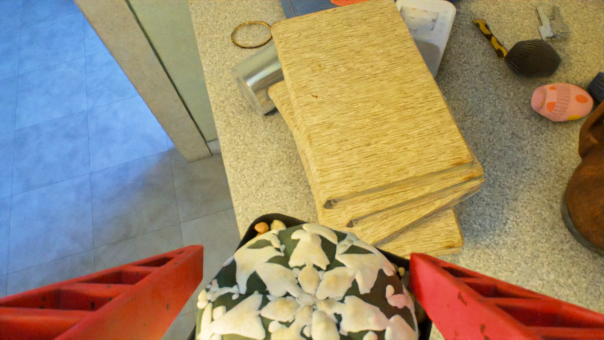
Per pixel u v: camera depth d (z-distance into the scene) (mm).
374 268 113
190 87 1297
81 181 1645
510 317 70
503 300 81
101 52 1958
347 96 369
